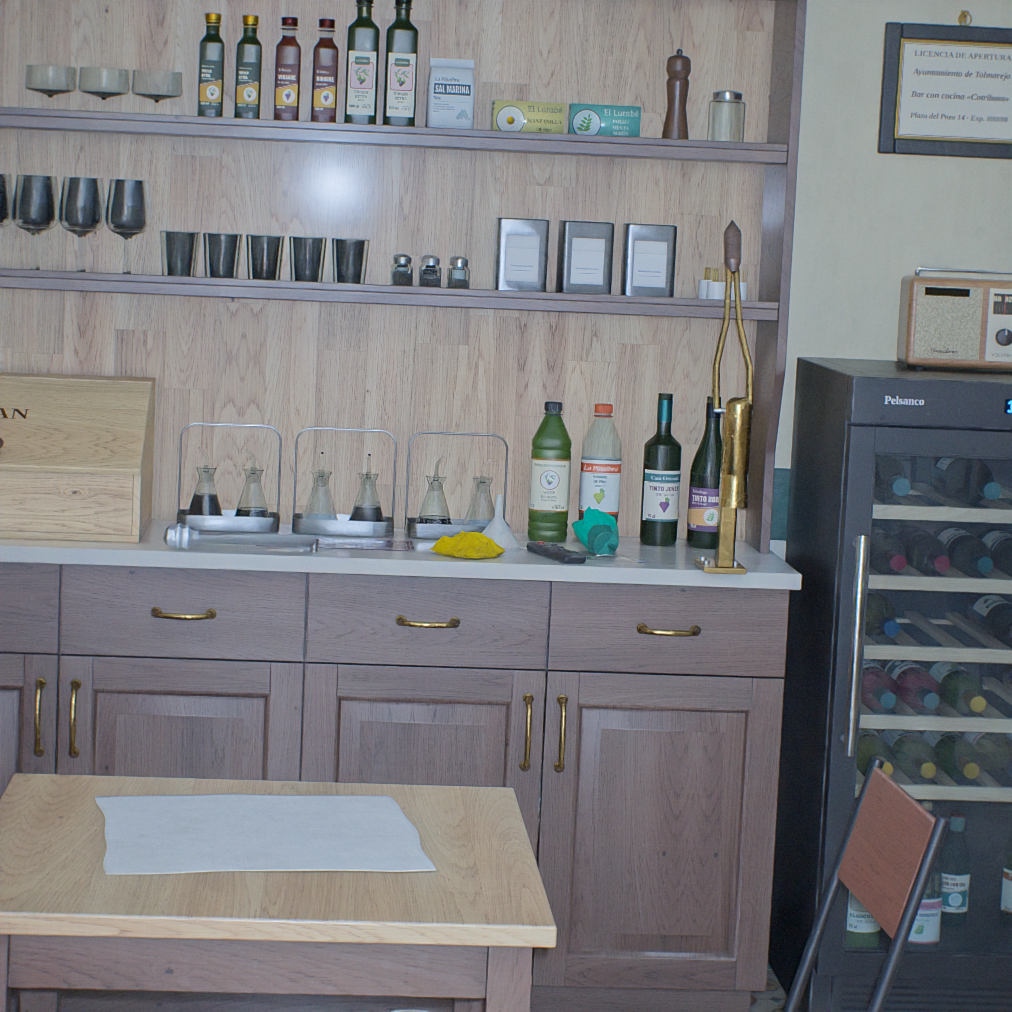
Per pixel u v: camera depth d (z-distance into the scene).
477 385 5.167
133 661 4.750
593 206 5.139
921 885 3.192
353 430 5.102
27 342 5.096
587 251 4.992
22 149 5.051
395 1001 4.923
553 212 5.135
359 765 4.803
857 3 5.145
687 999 4.961
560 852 4.848
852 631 4.614
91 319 5.099
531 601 4.787
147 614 4.742
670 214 5.152
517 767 4.823
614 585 4.794
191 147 5.073
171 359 5.119
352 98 4.968
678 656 4.818
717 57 5.121
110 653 4.746
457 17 5.077
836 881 3.526
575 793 4.838
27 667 4.738
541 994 4.940
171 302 5.106
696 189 5.149
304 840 3.289
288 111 4.969
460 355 5.157
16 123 4.806
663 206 5.149
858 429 4.628
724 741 4.845
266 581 4.749
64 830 3.290
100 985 2.969
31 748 4.757
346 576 4.758
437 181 5.113
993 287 4.860
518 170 5.121
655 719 4.835
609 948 4.885
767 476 5.037
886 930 3.250
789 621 5.144
